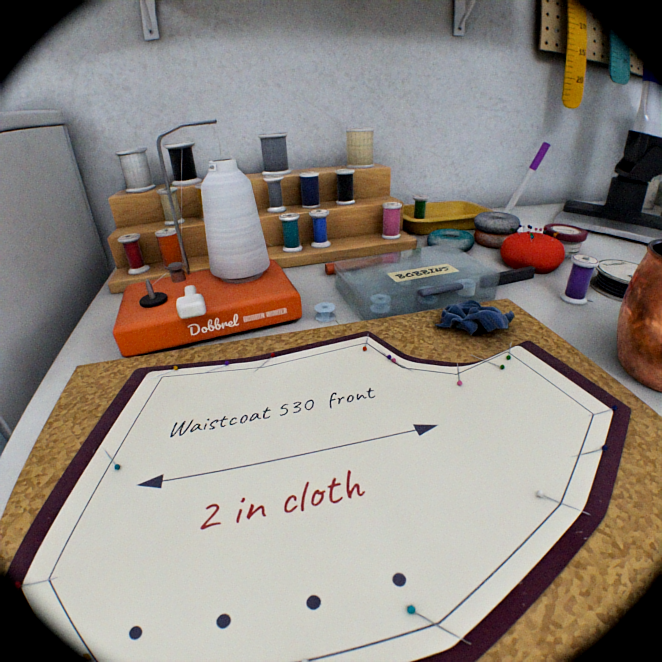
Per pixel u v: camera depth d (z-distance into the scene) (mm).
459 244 477
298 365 266
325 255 475
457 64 563
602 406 213
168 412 229
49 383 281
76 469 191
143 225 478
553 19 529
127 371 272
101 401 243
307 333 308
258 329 340
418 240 542
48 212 389
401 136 604
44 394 268
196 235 467
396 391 237
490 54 565
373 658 115
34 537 154
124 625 123
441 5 508
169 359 284
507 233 486
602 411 209
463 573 139
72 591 132
